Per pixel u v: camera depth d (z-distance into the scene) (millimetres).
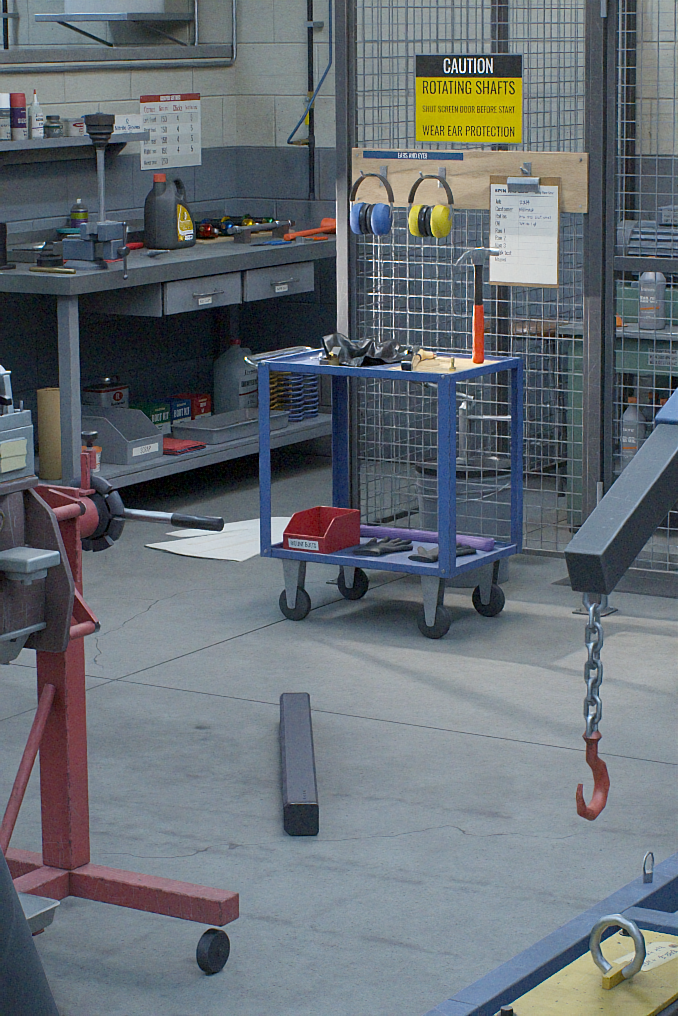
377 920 5017
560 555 7658
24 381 9418
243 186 10446
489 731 6356
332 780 5954
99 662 7081
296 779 5705
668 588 7925
